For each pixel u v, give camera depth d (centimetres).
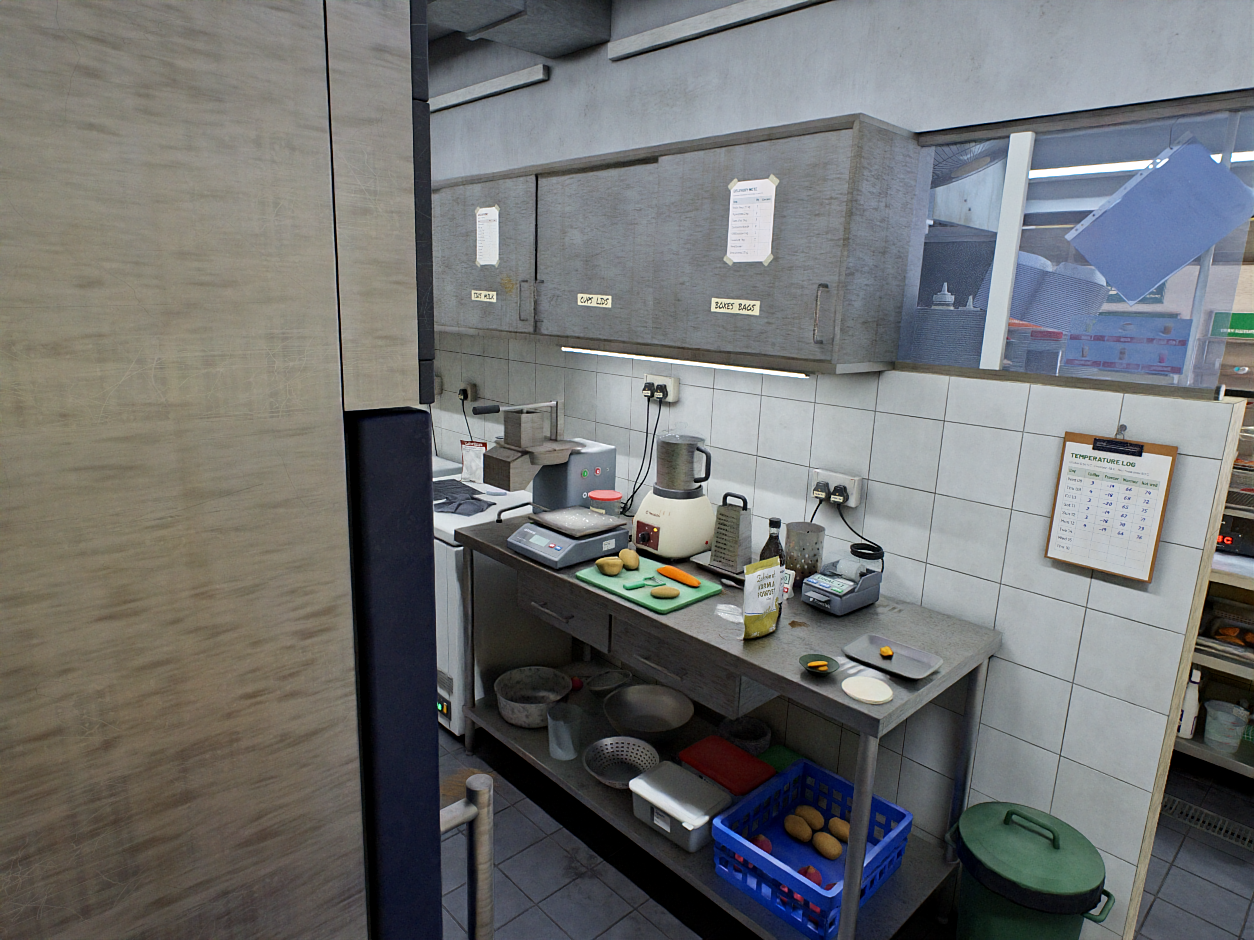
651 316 240.3
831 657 179.7
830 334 193.6
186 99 36.4
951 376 200.4
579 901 218.0
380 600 48.6
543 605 232.3
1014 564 194.7
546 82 301.3
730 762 234.8
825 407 228.7
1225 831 265.1
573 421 315.6
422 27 43.6
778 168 198.5
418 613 50.7
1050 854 172.4
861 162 184.1
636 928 209.4
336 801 48.8
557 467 268.6
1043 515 188.2
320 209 41.5
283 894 47.4
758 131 201.0
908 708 162.6
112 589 37.9
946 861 210.4
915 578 214.7
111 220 35.2
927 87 195.4
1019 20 178.3
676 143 221.5
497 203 288.7
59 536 36.0
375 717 49.9
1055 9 172.8
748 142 204.2
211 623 41.5
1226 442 160.6
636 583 214.5
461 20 258.3
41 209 33.4
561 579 225.1
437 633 291.4
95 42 33.6
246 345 40.2
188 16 35.8
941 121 194.0
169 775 41.4
